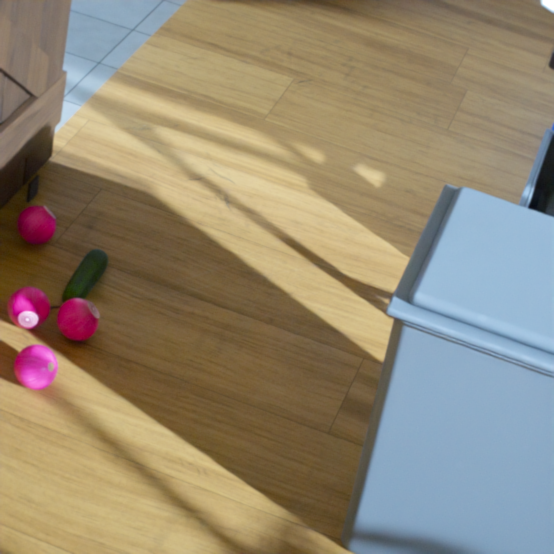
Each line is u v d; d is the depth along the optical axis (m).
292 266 2.875
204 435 2.443
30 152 2.814
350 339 2.725
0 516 2.209
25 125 2.736
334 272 2.885
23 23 2.595
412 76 3.610
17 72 2.606
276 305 2.765
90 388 2.482
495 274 2.054
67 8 2.783
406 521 2.208
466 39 3.840
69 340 2.571
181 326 2.662
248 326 2.699
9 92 2.649
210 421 2.474
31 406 2.418
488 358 1.983
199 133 3.206
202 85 3.378
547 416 2.006
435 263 2.047
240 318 2.713
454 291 2.002
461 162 3.319
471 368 2.002
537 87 3.697
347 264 2.915
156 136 3.163
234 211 2.989
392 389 2.069
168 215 2.934
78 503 2.263
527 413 2.014
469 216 2.162
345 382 2.622
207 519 2.290
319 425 2.517
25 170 2.878
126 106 3.240
